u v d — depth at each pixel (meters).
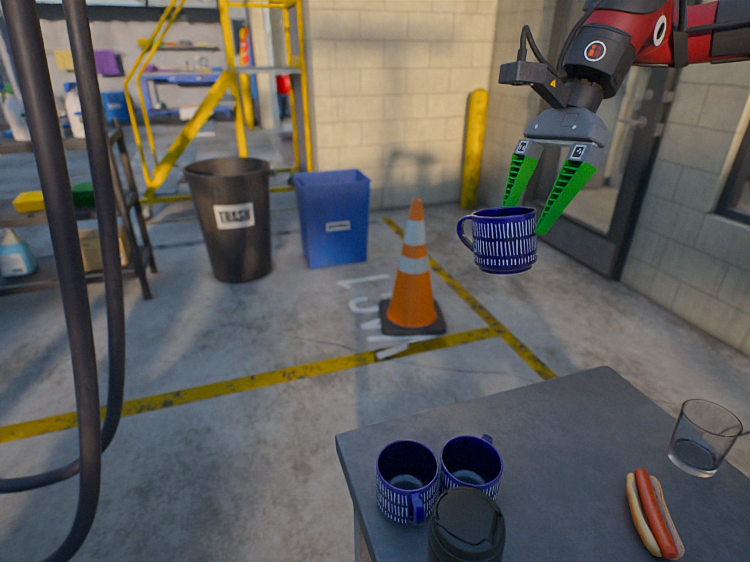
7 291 2.411
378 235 3.623
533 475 0.697
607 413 0.816
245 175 2.548
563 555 0.587
